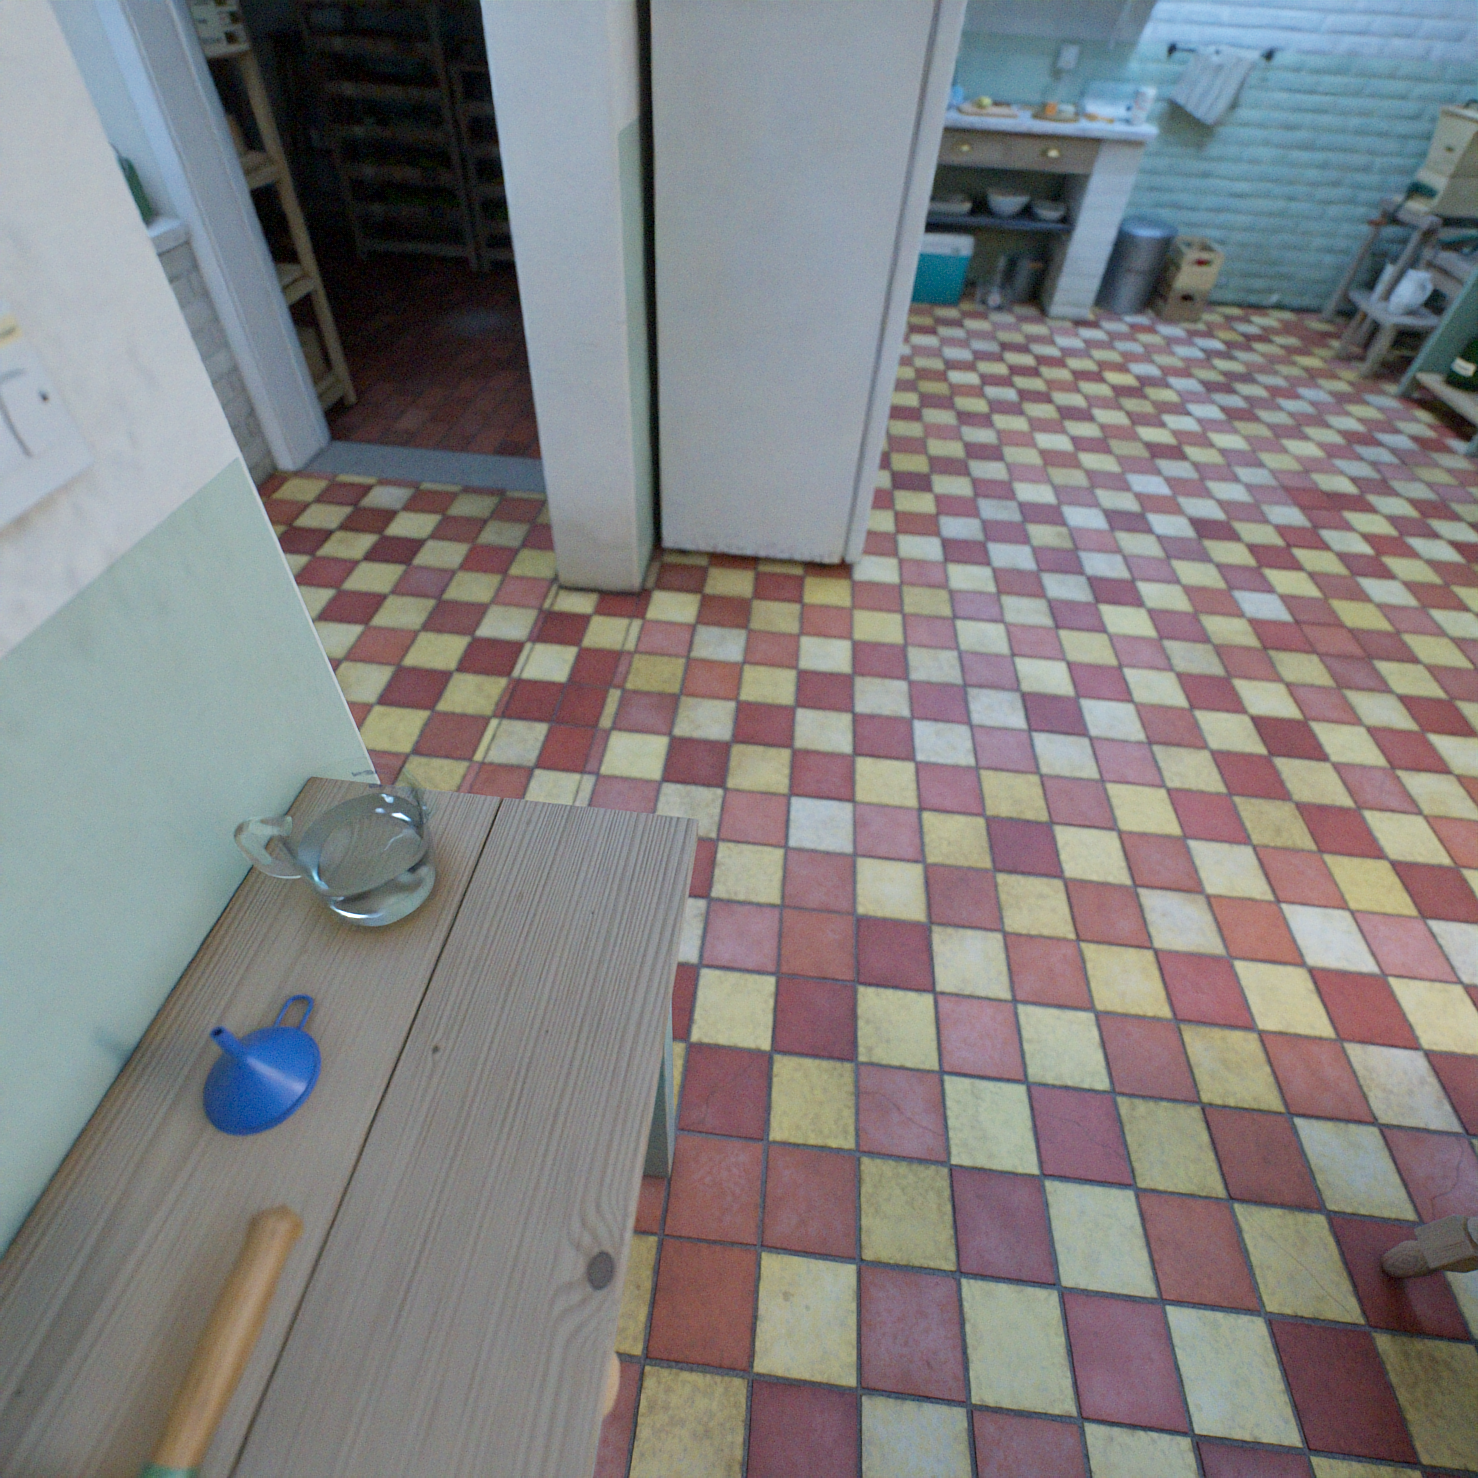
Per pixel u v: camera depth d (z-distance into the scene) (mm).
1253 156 4186
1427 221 3837
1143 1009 1529
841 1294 1186
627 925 640
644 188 1888
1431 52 3838
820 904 1663
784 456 2267
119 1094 533
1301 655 2338
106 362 478
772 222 1858
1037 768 1972
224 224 2356
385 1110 533
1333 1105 1416
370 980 598
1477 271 3412
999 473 3064
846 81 1662
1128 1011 1525
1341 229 4372
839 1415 1089
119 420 491
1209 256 4200
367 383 3388
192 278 2349
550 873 672
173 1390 429
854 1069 1426
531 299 1824
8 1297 454
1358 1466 1076
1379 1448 1090
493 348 3725
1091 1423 1096
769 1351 1135
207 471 570
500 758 1912
